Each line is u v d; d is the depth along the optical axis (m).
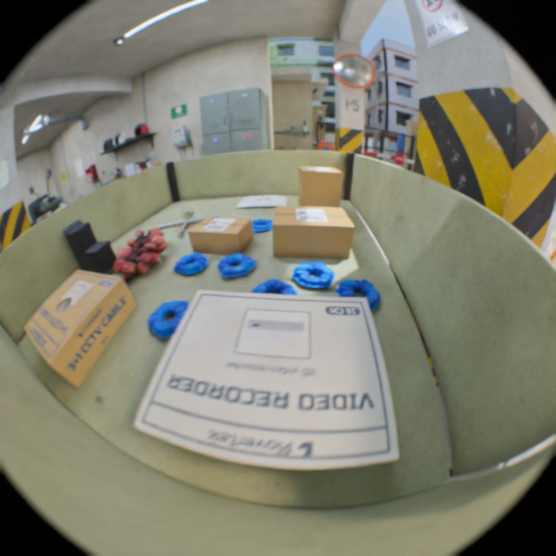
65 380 0.281
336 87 1.704
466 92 0.170
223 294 0.407
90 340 0.337
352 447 0.174
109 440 0.209
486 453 0.087
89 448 0.113
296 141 3.663
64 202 1.105
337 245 0.630
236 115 1.811
